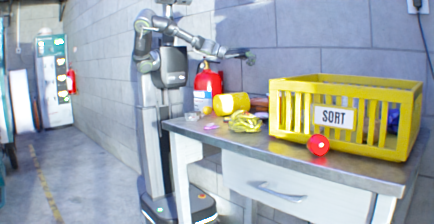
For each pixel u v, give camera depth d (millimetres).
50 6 4360
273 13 1232
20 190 2097
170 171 1698
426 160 797
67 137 3891
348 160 603
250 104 1223
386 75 893
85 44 3453
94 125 3572
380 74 911
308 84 694
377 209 506
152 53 1397
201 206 1582
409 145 563
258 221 1508
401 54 833
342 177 549
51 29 4460
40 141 3663
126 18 2371
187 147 1108
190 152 1120
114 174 2614
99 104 3256
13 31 3948
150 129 1589
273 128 797
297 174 676
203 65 1459
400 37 823
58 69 4265
